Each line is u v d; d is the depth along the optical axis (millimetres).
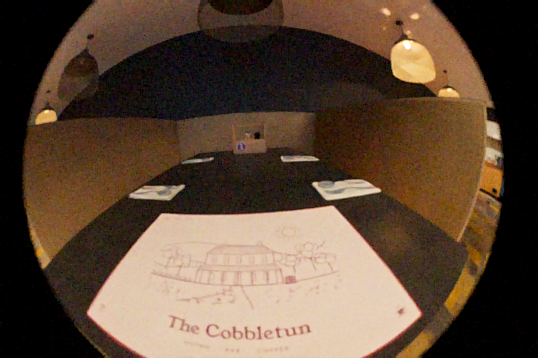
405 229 183
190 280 141
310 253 188
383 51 1422
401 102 534
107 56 852
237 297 126
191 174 616
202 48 1444
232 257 188
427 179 427
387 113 669
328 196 356
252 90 1721
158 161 1253
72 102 1045
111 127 599
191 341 63
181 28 1148
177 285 129
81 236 136
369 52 1580
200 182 509
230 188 448
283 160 784
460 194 209
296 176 534
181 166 789
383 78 1743
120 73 1286
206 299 118
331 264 162
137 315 67
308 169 617
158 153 1250
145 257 161
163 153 1350
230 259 185
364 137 942
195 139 1726
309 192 396
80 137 339
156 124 1191
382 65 1658
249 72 1640
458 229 188
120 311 58
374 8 566
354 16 875
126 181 776
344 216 269
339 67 1681
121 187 716
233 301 120
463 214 175
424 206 439
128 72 1325
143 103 1560
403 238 165
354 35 1307
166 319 79
